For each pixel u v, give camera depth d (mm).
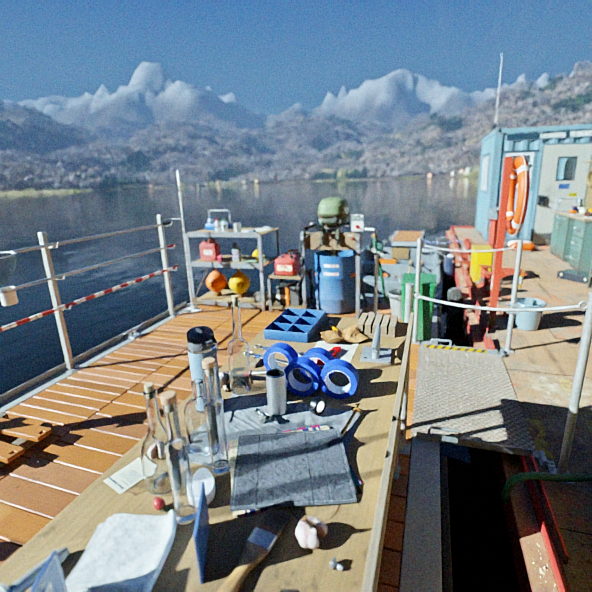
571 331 3636
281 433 1021
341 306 4276
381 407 1146
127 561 687
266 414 1069
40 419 2536
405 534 1623
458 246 8013
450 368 3014
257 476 873
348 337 1631
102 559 692
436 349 3356
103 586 640
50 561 589
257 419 1106
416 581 1431
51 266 2978
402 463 2036
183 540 734
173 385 2914
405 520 1694
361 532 739
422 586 1412
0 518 1768
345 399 1195
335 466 895
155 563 673
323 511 790
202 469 871
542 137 7835
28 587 638
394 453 931
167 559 697
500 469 2169
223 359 3323
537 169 8020
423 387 2756
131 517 778
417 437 2219
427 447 2147
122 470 920
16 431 2265
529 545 1660
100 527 765
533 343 3417
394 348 1540
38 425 2466
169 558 699
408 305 1891
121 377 3063
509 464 2132
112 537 735
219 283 4839
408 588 1407
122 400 2730
